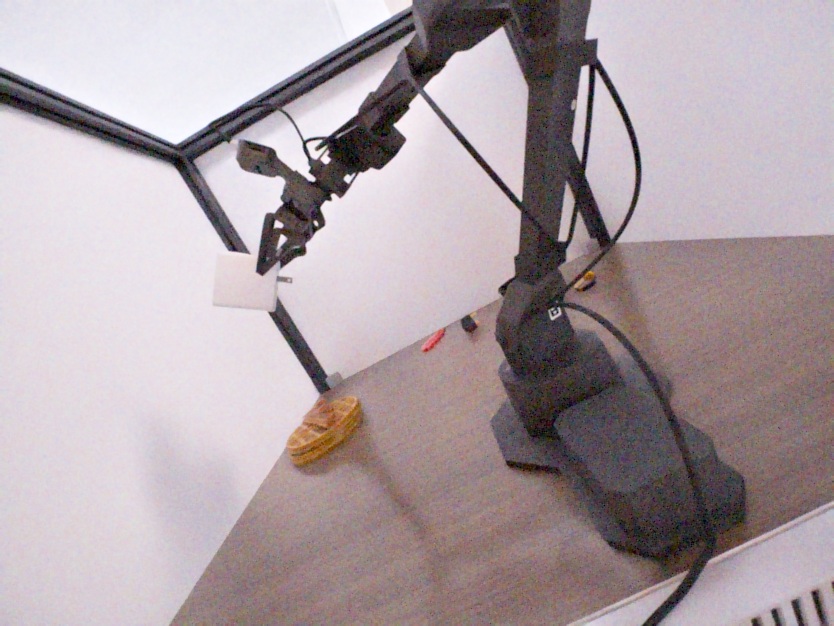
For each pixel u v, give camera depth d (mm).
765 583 192
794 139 466
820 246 467
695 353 397
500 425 444
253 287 436
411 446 525
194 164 971
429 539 341
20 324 422
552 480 333
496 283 1086
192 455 562
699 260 620
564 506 301
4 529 325
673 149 664
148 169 825
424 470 452
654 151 710
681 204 713
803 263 451
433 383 714
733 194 592
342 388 1035
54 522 363
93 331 507
